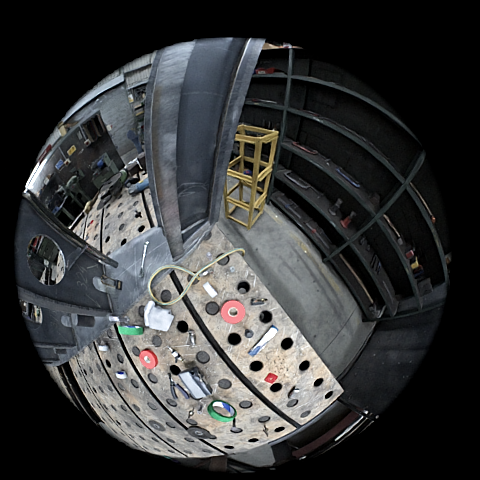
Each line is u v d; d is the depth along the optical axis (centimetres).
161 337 37.6
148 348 35.3
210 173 37.6
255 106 88.4
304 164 105.3
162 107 10.6
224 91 15.4
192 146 26.6
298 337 36.8
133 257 47.9
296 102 55.6
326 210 98.2
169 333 38.4
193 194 40.7
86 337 30.3
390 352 35.1
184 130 21.5
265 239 143.8
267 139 64.0
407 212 34.4
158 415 20.5
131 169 78.5
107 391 20.0
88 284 30.9
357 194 59.7
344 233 88.2
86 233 60.4
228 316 39.4
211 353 35.9
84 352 27.8
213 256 49.9
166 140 16.7
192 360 34.6
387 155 28.4
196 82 10.7
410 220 33.7
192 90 12.5
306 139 82.1
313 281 122.8
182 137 22.9
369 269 75.0
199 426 20.1
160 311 37.1
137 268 45.8
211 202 43.0
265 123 96.9
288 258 134.1
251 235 146.2
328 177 91.8
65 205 117.1
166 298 44.0
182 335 38.3
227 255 50.1
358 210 81.8
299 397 25.7
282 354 34.8
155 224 57.5
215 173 34.1
